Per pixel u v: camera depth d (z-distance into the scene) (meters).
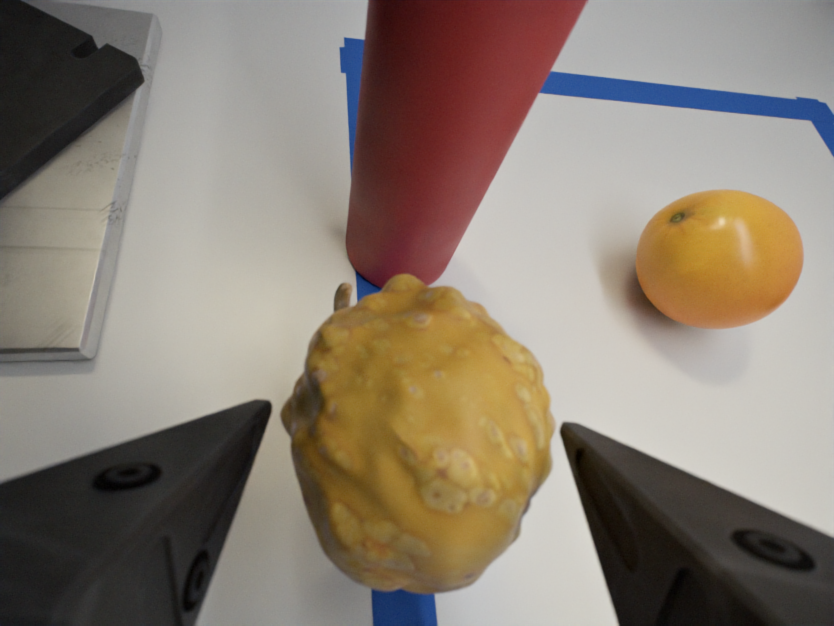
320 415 0.082
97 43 0.218
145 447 0.069
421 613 0.154
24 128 0.180
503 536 0.075
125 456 0.065
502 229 0.234
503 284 0.219
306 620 0.147
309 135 0.235
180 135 0.219
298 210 0.214
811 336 0.245
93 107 0.194
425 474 0.069
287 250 0.204
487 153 0.128
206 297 0.187
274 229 0.207
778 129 0.325
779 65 0.364
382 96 0.118
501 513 0.073
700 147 0.297
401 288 0.104
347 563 0.079
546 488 0.181
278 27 0.265
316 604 0.150
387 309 0.097
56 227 0.175
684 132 0.301
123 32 0.224
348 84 0.256
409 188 0.140
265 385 0.177
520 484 0.075
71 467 0.061
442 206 0.147
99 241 0.176
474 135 0.119
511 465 0.074
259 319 0.187
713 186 0.283
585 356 0.211
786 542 0.056
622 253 0.244
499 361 0.083
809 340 0.244
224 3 0.265
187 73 0.236
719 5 0.388
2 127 0.178
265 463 0.165
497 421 0.075
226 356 0.178
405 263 0.180
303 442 0.083
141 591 0.051
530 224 0.239
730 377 0.223
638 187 0.269
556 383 0.202
